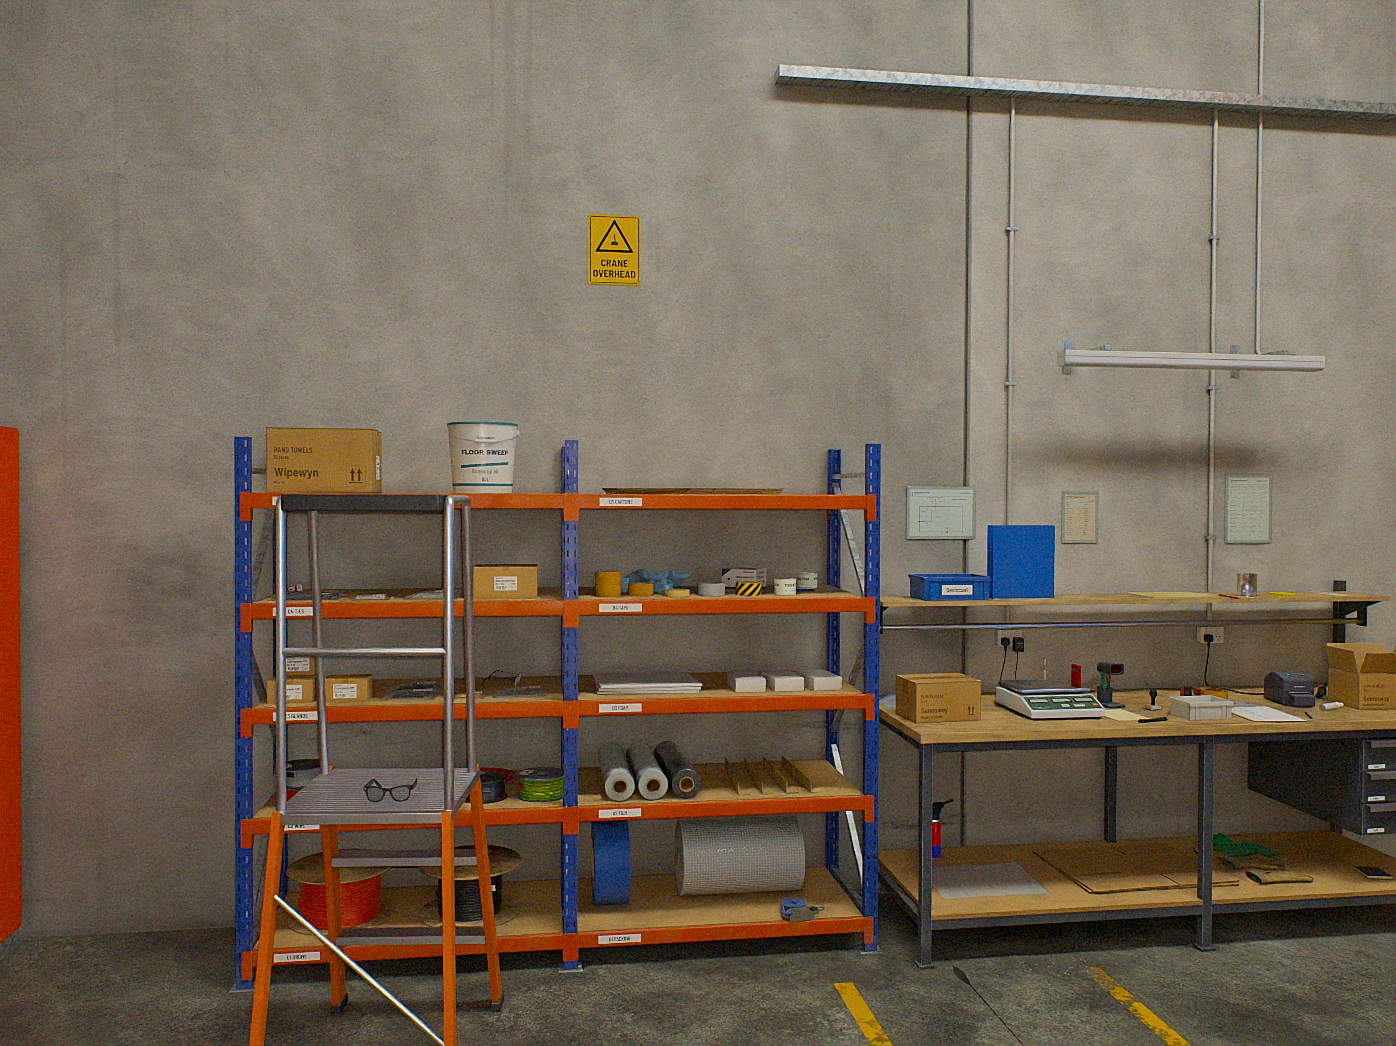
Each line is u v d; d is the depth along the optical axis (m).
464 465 4.125
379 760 4.573
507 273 4.616
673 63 4.704
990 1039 3.594
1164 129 5.045
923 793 4.120
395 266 4.547
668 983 3.996
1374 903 4.417
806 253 4.805
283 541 3.057
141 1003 3.823
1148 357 4.668
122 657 4.416
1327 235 5.177
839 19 4.809
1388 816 4.416
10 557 4.219
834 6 4.804
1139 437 5.054
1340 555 5.217
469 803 4.133
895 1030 3.652
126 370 4.399
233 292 4.455
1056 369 4.988
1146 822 5.093
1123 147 5.017
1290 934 4.465
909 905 4.283
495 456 4.133
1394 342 5.240
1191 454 5.094
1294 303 5.158
